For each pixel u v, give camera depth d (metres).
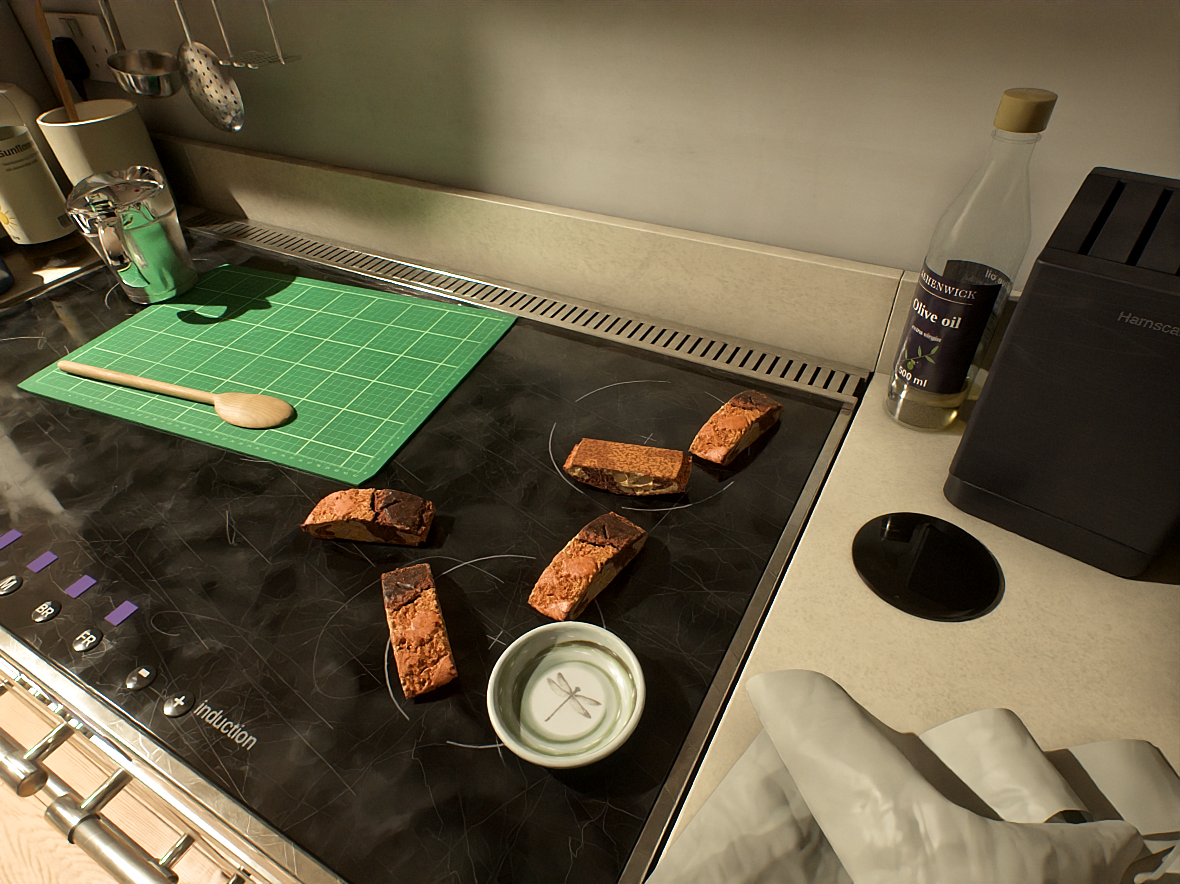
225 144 0.994
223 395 0.678
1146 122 0.485
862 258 0.640
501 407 0.671
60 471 0.627
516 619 0.486
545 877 0.363
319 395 0.694
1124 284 0.388
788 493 0.567
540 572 0.516
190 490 0.601
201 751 0.423
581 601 0.481
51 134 0.917
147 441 0.655
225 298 0.858
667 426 0.639
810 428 0.628
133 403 0.697
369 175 0.872
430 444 0.634
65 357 0.770
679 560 0.519
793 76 0.578
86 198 0.741
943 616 0.462
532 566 0.521
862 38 0.539
